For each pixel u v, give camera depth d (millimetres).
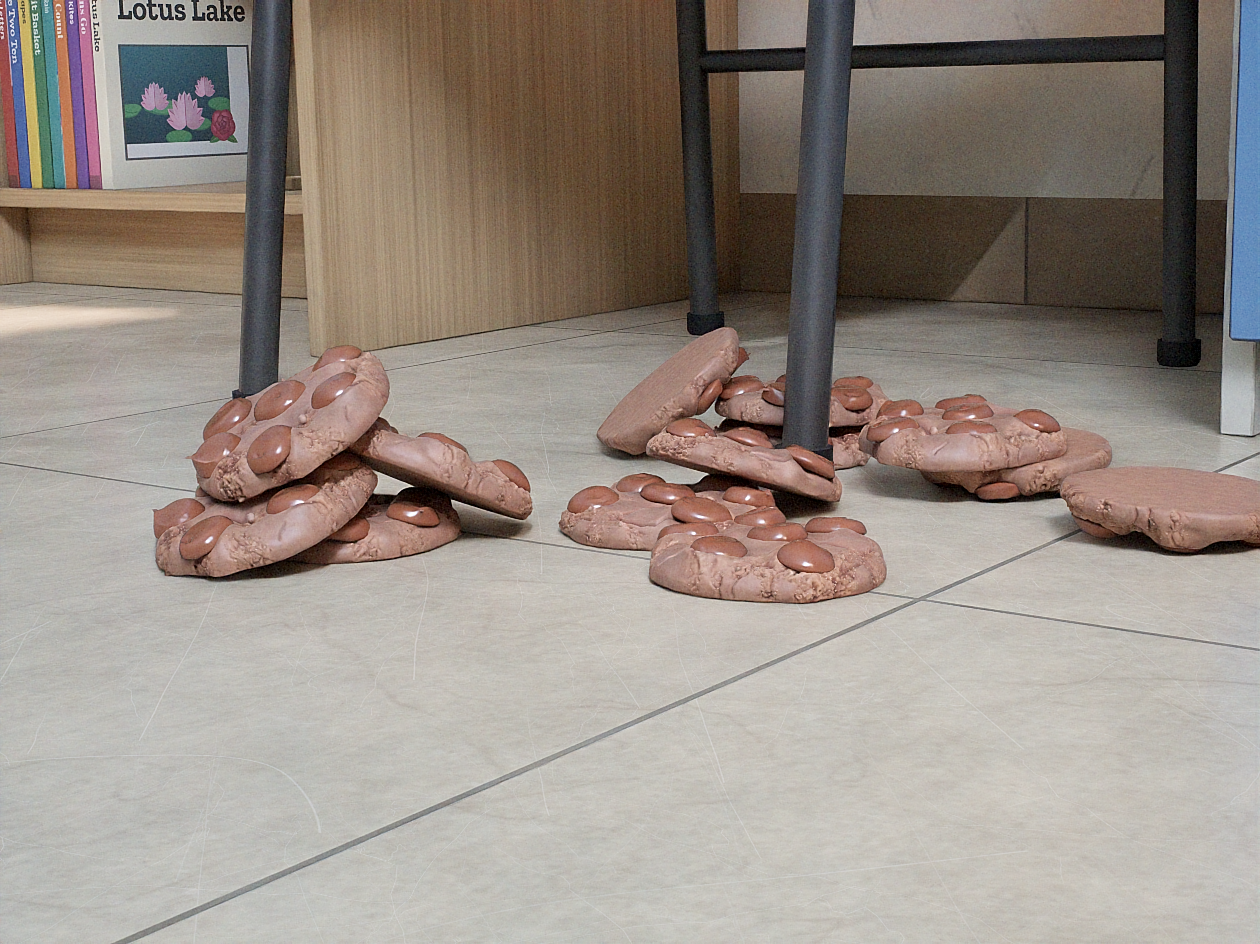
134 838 506
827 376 936
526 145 1577
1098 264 1623
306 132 1402
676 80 1726
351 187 1429
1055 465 878
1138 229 1599
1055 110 1624
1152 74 1571
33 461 1042
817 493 850
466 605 729
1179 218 1271
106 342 1550
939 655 652
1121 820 503
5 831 513
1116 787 527
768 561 730
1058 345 1409
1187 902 452
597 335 1526
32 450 1075
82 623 716
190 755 569
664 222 1731
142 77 1957
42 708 616
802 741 569
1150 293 1601
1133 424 1080
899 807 516
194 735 587
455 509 898
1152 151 1581
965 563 776
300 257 1845
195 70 2009
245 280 1154
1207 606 705
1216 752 552
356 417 788
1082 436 926
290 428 787
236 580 775
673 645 671
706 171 1485
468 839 500
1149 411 1121
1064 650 655
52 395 1275
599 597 736
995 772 540
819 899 458
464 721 594
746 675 635
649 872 477
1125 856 480
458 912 456
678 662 651
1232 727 573
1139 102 1581
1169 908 449
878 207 1736
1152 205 1588
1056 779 534
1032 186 1647
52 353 1489
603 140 1653
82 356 1468
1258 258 995
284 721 598
